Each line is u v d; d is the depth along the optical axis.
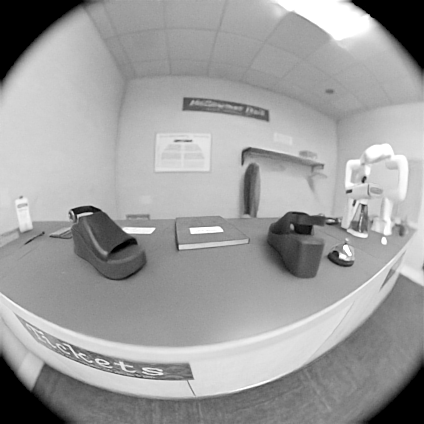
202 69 1.499
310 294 0.205
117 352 0.108
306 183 2.515
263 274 0.279
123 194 1.971
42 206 0.589
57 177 0.731
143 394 0.281
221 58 1.243
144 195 2.046
